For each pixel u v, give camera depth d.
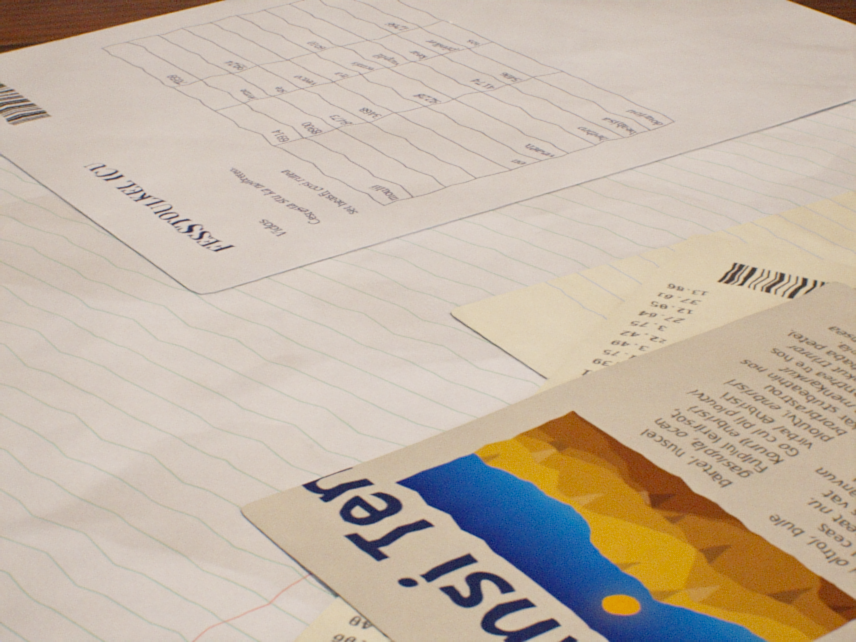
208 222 0.372
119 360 0.323
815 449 0.293
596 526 0.275
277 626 0.256
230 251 0.360
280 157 0.402
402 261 0.357
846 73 0.447
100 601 0.261
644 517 0.277
